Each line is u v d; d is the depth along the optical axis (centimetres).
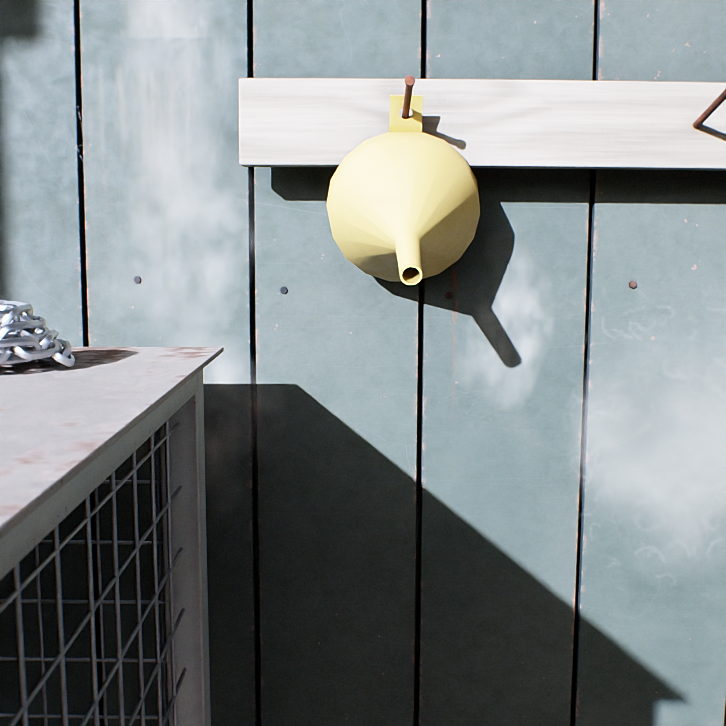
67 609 86.3
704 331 83.5
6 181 81.3
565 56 80.3
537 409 84.3
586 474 85.1
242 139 75.6
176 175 81.3
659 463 85.0
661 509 85.5
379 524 85.4
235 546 85.6
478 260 82.5
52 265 82.3
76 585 86.0
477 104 75.3
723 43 80.3
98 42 79.8
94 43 79.8
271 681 87.3
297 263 82.4
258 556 85.8
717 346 83.6
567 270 82.7
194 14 79.6
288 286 82.6
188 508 72.1
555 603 86.6
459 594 86.4
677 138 75.8
